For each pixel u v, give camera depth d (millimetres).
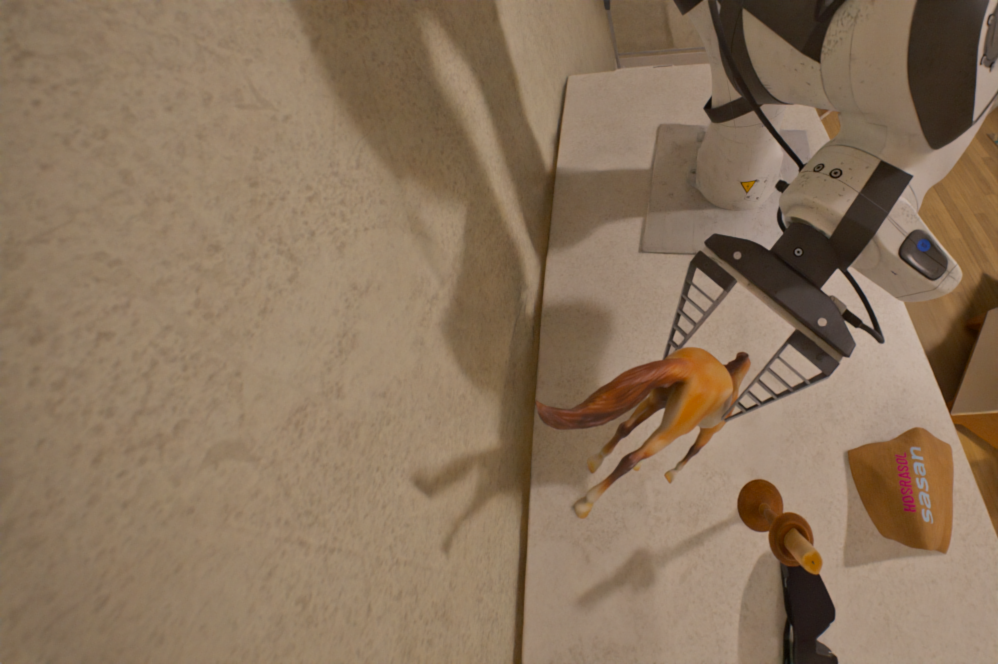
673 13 1800
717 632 328
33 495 86
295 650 148
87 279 102
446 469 280
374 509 206
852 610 334
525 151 537
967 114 158
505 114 472
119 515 103
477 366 348
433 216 303
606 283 524
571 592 344
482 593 299
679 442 418
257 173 161
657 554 362
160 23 125
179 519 118
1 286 85
